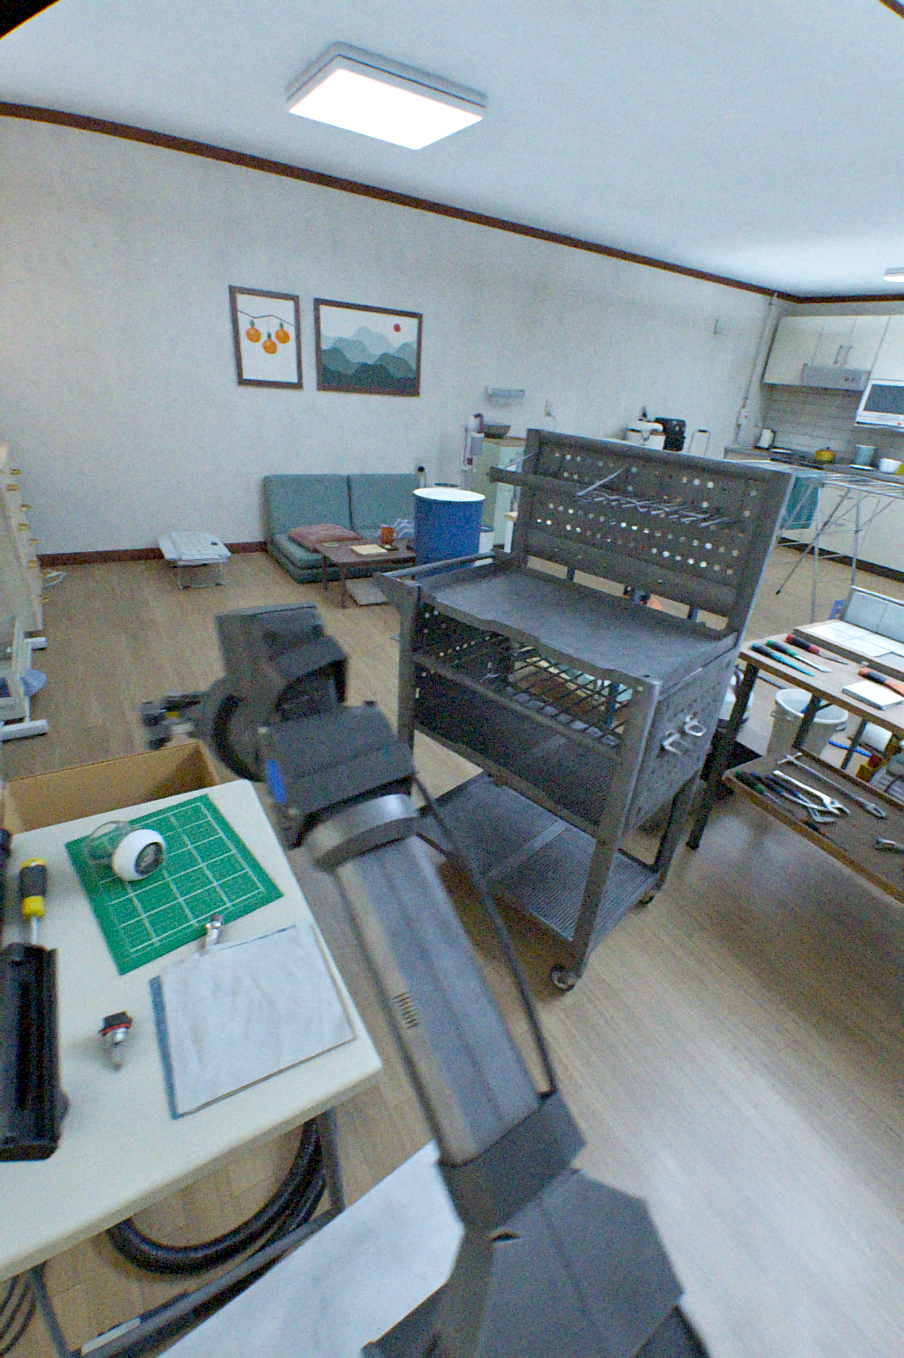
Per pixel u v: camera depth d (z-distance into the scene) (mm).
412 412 4580
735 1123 1255
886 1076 1374
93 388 3518
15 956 611
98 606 3313
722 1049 1395
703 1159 1191
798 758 2032
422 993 250
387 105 2355
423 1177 613
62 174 3061
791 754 2050
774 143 2516
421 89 2229
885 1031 1473
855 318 5481
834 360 5696
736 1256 1061
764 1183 1164
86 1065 665
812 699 2007
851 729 2845
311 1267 545
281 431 4158
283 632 316
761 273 5147
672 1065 1352
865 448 5721
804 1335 974
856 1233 1105
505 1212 216
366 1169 1125
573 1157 235
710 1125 1248
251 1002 743
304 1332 507
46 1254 539
